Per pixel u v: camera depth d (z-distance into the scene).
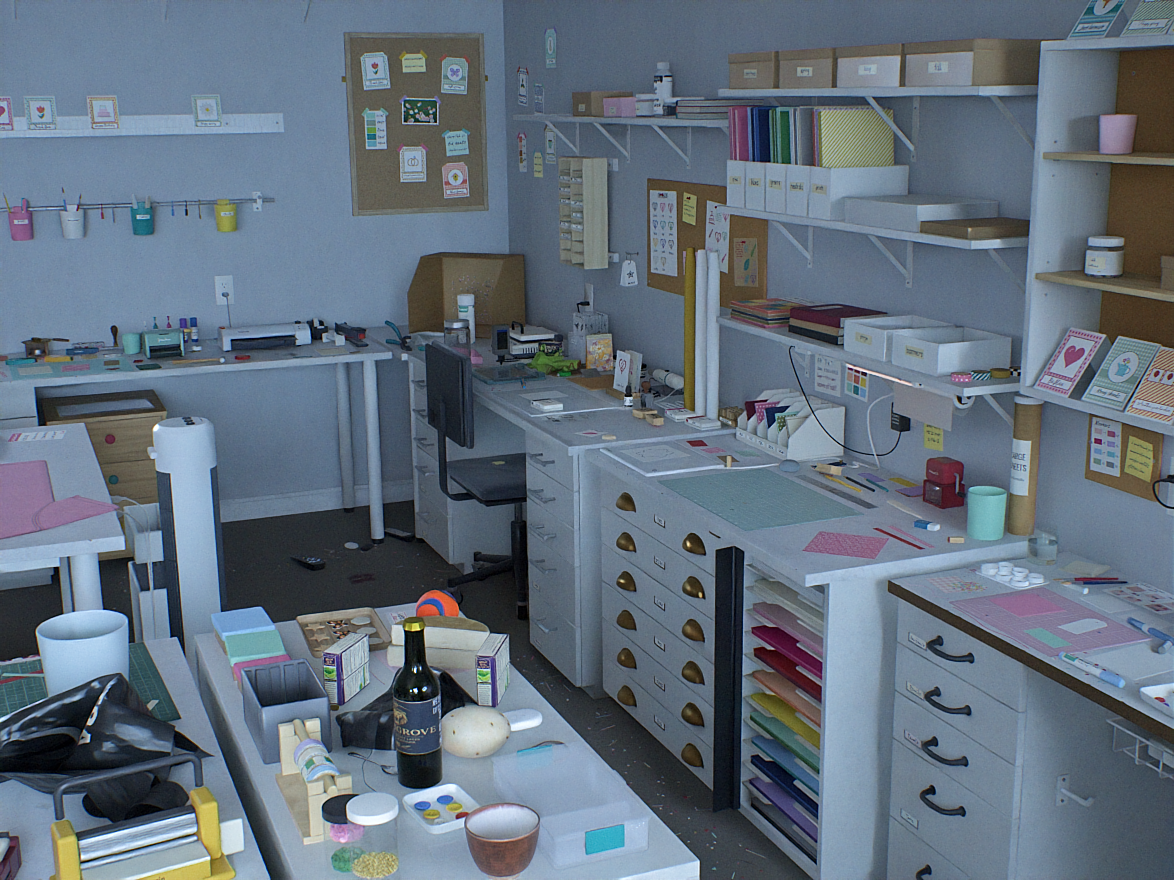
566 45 5.368
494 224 6.142
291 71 5.686
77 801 1.666
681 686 3.596
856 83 3.238
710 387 4.217
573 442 4.000
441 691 1.911
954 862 2.828
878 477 3.603
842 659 2.972
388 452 6.181
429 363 4.871
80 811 1.643
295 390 5.968
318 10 5.676
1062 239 2.836
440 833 1.585
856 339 3.364
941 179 3.359
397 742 1.684
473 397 4.699
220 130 5.532
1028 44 2.884
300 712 1.752
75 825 1.611
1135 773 2.738
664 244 4.735
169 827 1.488
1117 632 2.610
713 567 3.362
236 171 5.689
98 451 5.165
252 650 2.018
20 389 4.987
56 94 5.380
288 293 5.871
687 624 3.488
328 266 5.909
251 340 5.490
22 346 5.525
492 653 1.900
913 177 3.459
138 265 5.624
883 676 3.022
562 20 5.379
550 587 4.252
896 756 2.981
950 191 3.332
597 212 5.108
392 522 5.931
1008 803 2.650
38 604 5.012
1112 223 2.856
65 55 5.363
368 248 5.957
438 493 5.269
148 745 1.686
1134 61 2.759
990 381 3.034
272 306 5.857
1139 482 2.855
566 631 4.164
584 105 4.773
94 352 5.478
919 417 3.330
